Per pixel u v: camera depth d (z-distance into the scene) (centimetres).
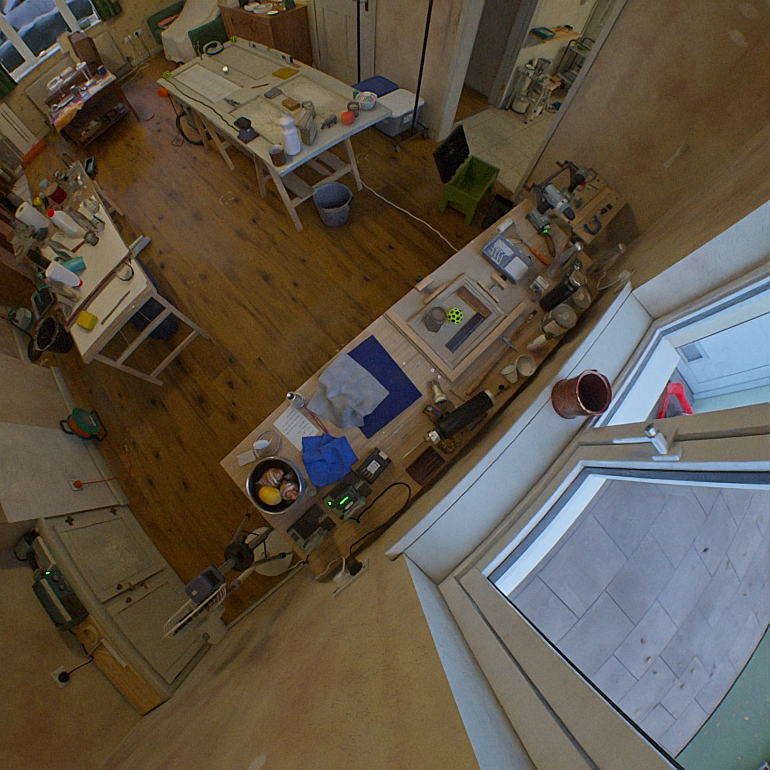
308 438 120.0
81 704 78.7
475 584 70.9
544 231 137.4
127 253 140.8
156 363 208.9
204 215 229.8
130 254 142.7
